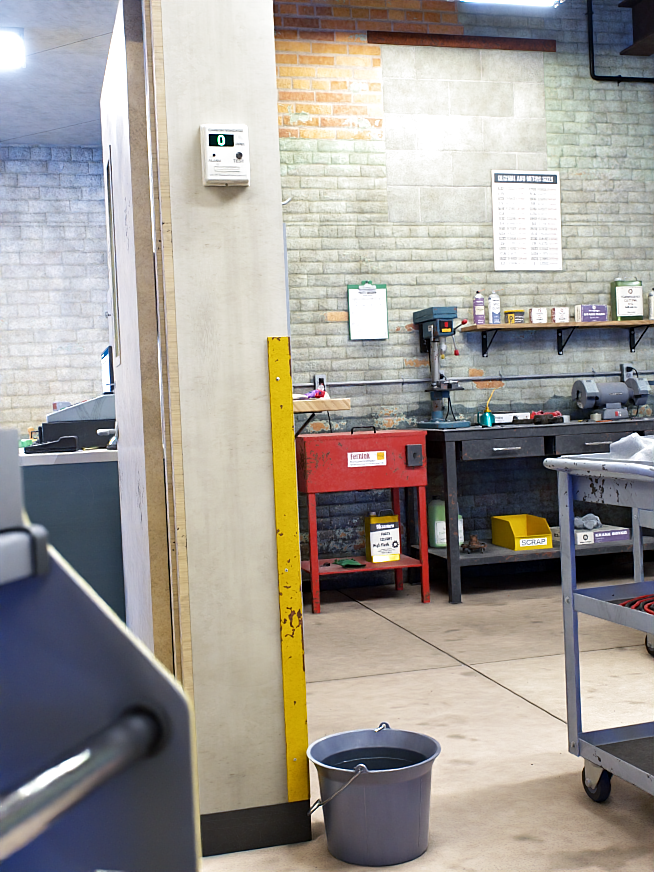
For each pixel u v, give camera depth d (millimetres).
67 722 666
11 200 5544
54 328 5610
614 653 4262
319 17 5961
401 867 2390
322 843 2540
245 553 2512
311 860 2448
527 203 6285
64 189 5613
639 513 4129
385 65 6058
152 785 650
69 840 668
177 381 2466
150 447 2579
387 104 6065
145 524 2641
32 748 673
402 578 5913
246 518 2512
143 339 2571
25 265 5569
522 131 6283
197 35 2468
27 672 672
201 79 2471
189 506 2477
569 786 2839
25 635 672
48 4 3692
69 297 5625
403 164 6094
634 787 2811
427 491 6155
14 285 5553
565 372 6372
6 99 4768
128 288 2782
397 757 2626
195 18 2466
